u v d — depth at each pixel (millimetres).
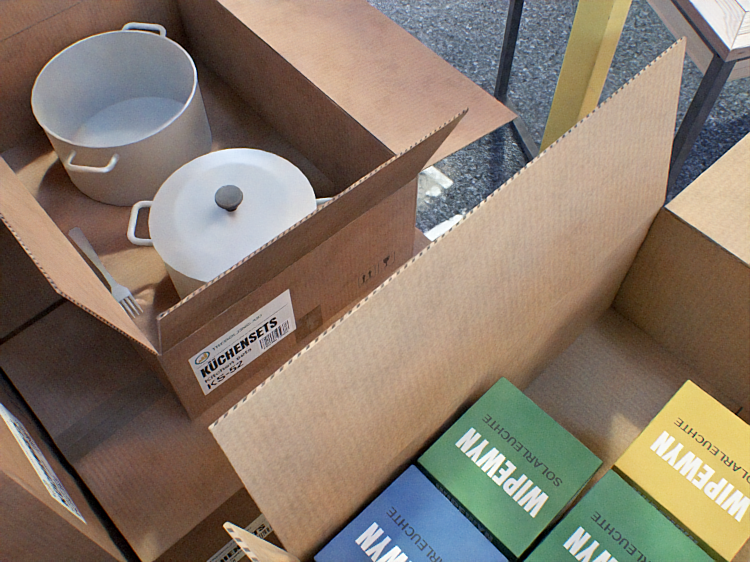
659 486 601
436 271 510
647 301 826
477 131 1061
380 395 536
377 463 580
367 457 565
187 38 1379
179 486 986
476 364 615
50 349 1090
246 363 1025
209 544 1037
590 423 808
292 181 1063
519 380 769
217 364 972
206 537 1011
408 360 540
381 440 567
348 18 1190
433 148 888
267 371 1070
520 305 618
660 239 752
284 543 542
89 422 1031
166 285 1137
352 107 1062
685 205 724
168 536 952
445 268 516
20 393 1057
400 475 608
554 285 644
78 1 1189
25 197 926
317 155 1222
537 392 826
